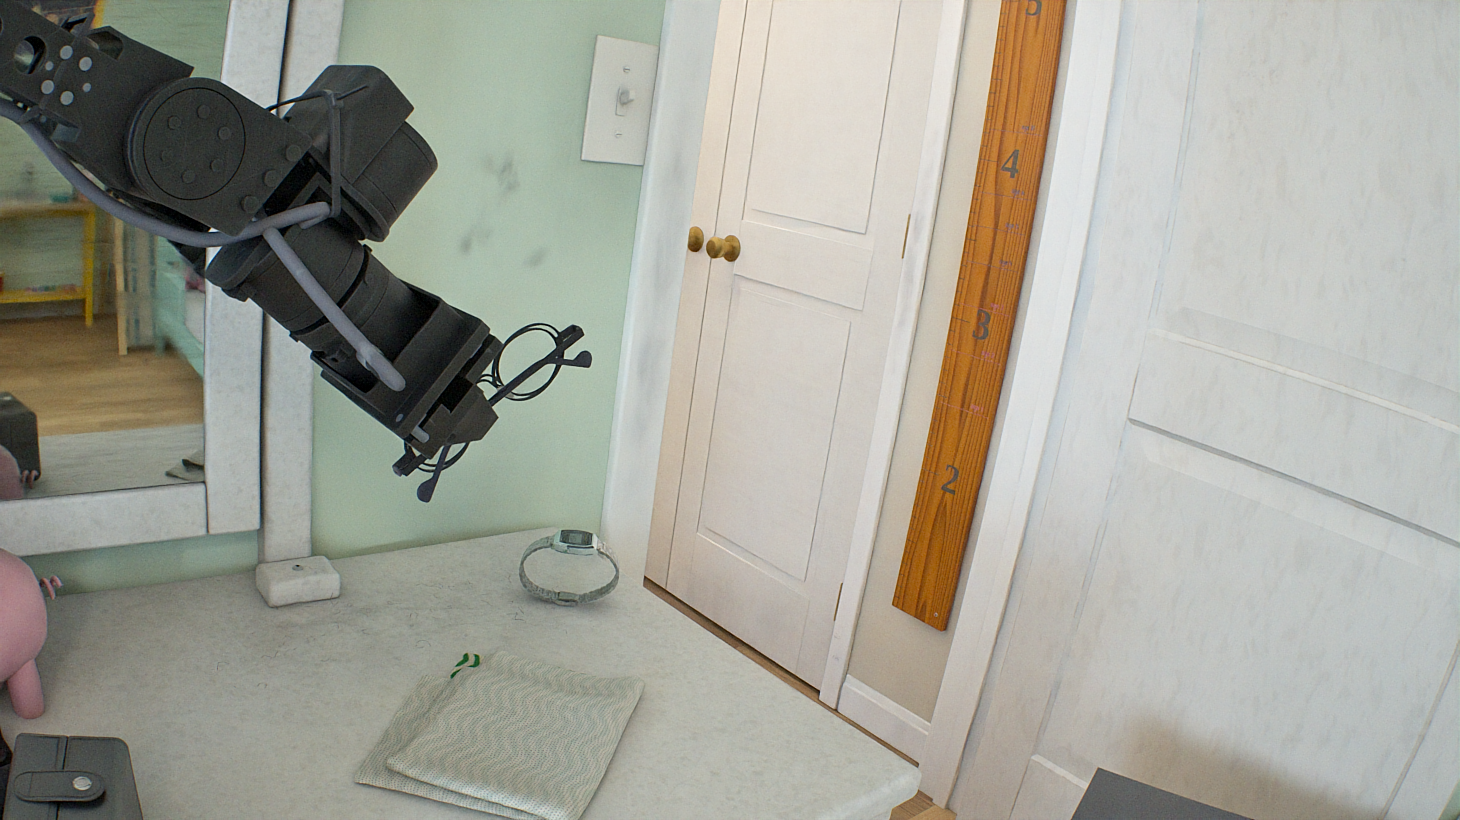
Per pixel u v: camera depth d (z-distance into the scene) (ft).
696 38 2.964
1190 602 4.629
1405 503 3.706
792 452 7.384
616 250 3.072
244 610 2.298
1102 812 3.578
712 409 8.030
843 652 7.041
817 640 7.301
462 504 2.975
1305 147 3.996
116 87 1.171
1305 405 4.109
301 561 2.456
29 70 1.114
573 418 3.152
